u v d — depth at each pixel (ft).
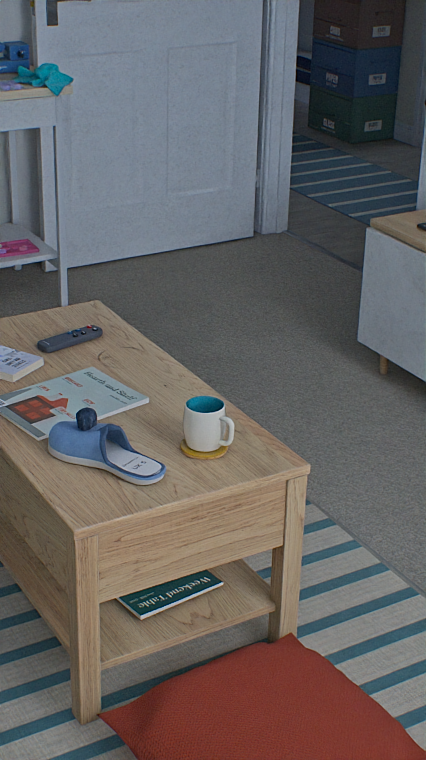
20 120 12.628
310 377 12.317
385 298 11.790
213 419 7.645
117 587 7.331
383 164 19.713
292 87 15.681
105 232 15.025
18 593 8.848
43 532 7.537
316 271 15.120
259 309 13.942
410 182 18.773
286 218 16.462
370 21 20.017
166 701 7.142
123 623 7.941
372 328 12.078
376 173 19.191
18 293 14.222
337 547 9.492
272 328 13.446
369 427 11.355
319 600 8.853
